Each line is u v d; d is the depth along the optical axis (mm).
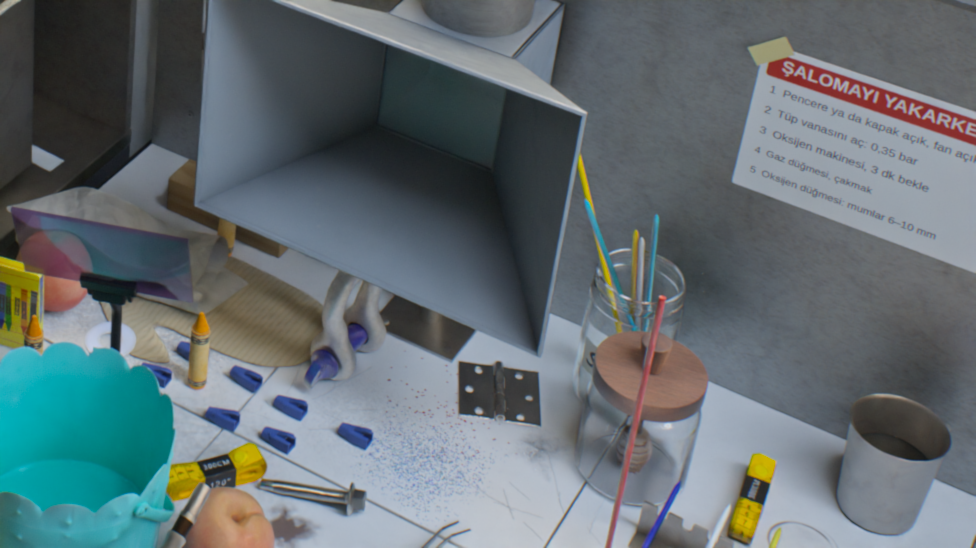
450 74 1854
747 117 1733
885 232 1704
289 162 1780
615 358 1715
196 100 2096
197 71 2077
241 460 1715
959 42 1598
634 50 1768
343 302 1787
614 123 1812
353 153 1774
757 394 1850
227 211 1761
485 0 1680
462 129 1735
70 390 1705
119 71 2142
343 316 1877
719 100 1741
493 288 1665
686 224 1814
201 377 1814
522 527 1700
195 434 1775
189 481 1695
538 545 1684
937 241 1681
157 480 1565
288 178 1770
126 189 2087
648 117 1789
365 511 1706
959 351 1715
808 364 1805
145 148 2155
